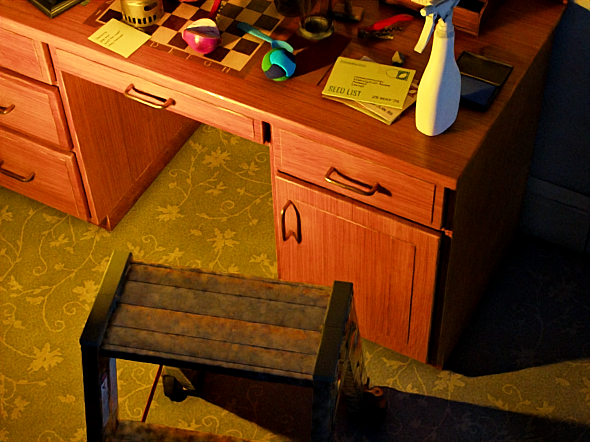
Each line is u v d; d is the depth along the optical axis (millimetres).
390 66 2305
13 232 3065
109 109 2816
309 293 1944
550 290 2867
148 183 3141
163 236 3034
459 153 2159
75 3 2483
